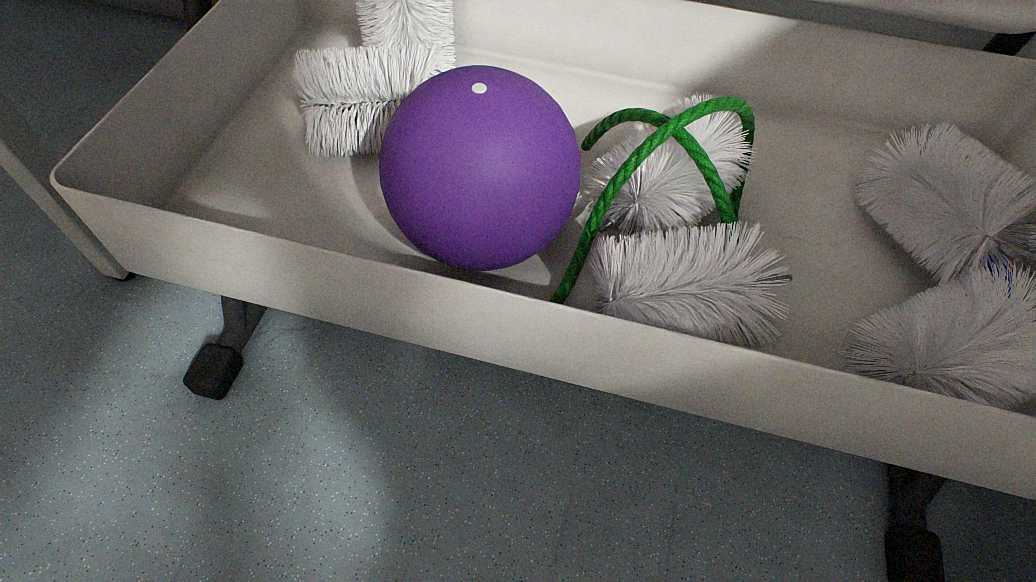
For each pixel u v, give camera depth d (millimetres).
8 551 645
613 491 705
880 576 664
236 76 625
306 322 818
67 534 657
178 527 665
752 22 611
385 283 428
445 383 775
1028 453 393
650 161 531
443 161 420
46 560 642
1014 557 681
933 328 422
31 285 834
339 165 608
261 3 637
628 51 672
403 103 457
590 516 689
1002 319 414
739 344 462
